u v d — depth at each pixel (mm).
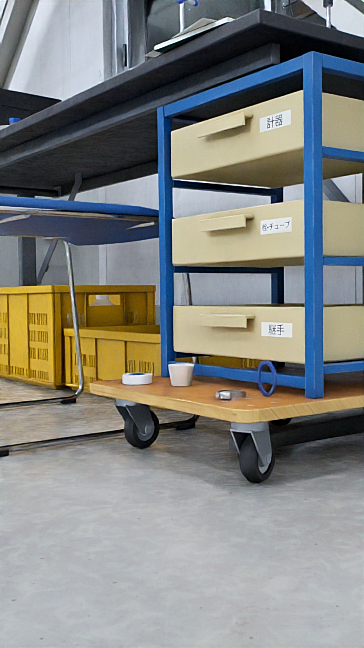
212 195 2929
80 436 1438
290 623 649
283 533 892
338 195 1621
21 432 1574
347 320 1208
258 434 1099
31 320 2400
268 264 1455
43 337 2337
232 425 1106
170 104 1414
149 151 2186
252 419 1039
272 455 1162
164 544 858
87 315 2341
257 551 831
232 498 1047
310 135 1123
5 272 2945
